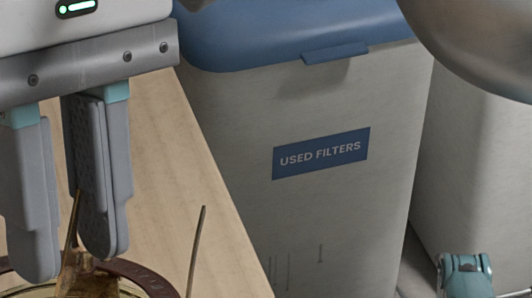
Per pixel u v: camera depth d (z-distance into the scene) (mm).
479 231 1774
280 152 1538
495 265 1826
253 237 1619
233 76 1435
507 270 1842
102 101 514
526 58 709
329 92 1505
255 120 1490
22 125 489
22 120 488
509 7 697
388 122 1575
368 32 1463
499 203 1740
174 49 518
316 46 1444
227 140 1495
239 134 1495
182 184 692
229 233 663
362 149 1588
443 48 740
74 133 534
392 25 1472
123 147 525
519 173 1711
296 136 1532
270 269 1671
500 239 1791
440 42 739
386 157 1615
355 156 1591
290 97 1487
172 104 748
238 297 627
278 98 1481
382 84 1529
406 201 1691
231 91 1448
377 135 1583
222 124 1478
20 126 488
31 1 467
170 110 743
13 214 510
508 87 734
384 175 1635
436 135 1824
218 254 650
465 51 727
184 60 1464
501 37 708
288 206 1606
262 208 1591
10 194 508
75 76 489
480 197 1734
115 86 513
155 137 723
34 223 506
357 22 1459
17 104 476
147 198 682
